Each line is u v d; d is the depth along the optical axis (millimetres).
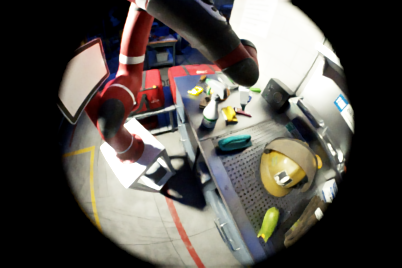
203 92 696
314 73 404
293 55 523
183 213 901
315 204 247
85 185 718
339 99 281
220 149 428
